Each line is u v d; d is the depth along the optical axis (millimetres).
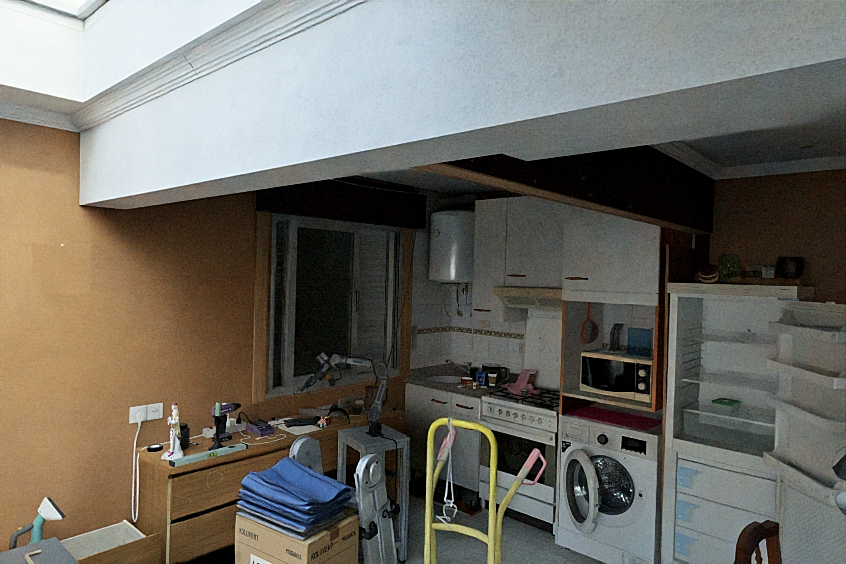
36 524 2432
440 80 1145
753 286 2746
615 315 3891
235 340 3344
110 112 2376
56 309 2645
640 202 2571
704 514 2959
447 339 4860
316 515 1987
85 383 2748
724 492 2895
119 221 2838
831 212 3071
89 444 2771
